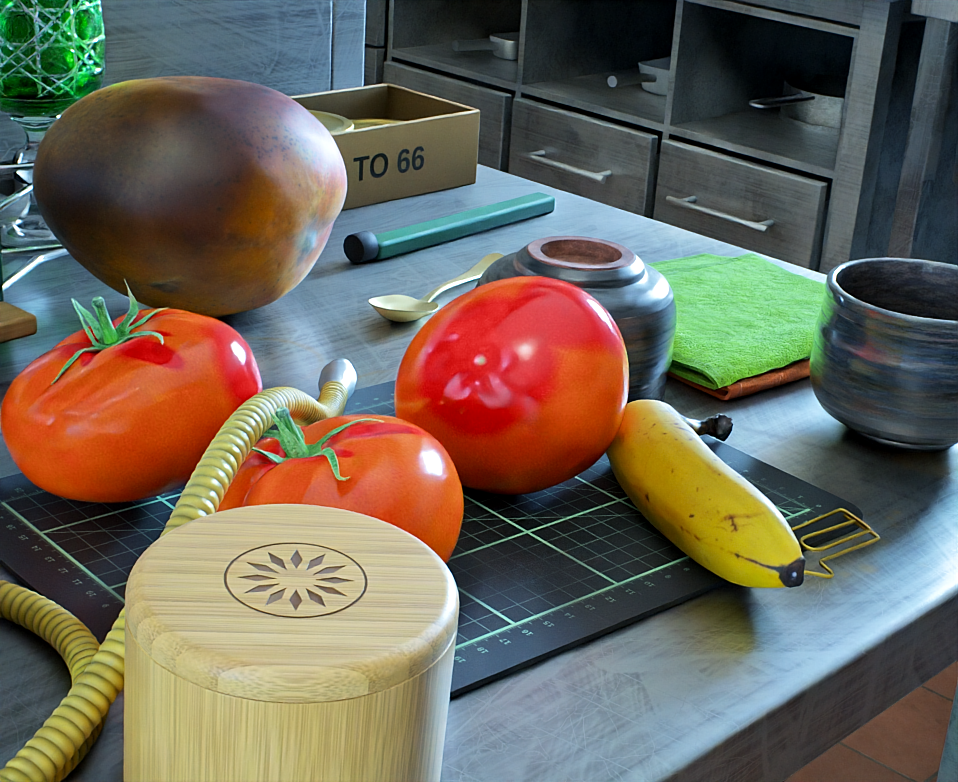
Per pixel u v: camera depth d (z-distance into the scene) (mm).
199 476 508
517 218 1024
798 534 655
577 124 2569
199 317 630
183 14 1047
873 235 2427
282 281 809
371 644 428
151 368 597
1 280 790
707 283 889
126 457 593
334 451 537
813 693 565
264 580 448
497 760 505
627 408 679
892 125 2363
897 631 602
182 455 602
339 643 426
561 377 626
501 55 2829
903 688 623
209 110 771
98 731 491
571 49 2717
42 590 569
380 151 1027
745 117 2571
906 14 2810
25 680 523
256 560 457
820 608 608
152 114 765
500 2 2993
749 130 2492
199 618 428
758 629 591
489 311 638
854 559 647
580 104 2583
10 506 623
